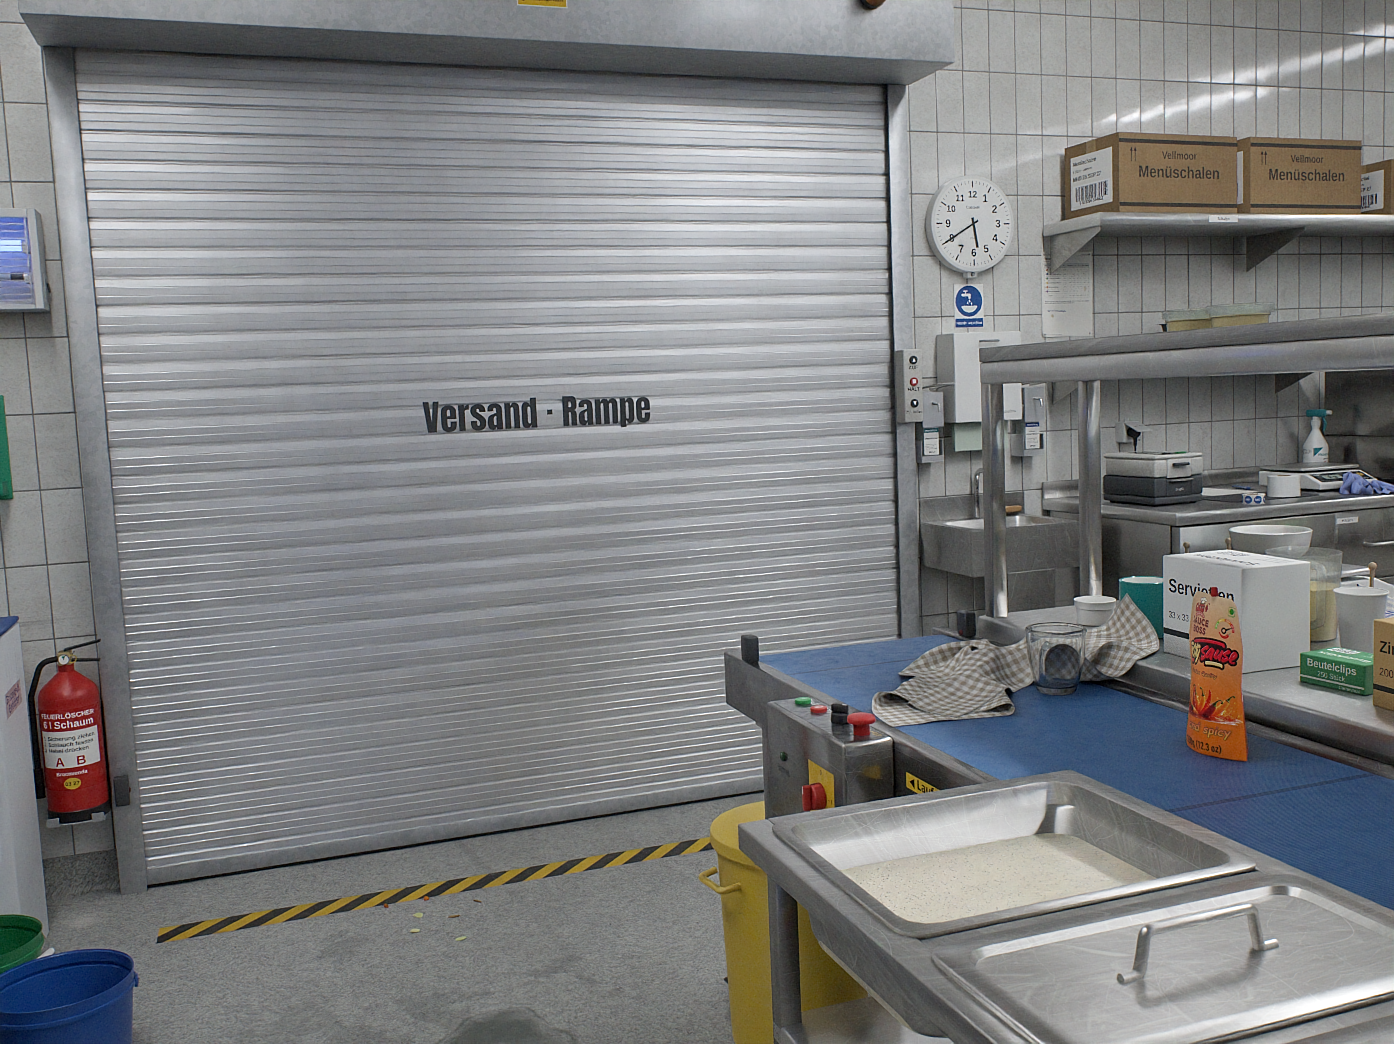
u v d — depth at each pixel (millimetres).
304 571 3630
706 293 3966
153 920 3324
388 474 3683
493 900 3361
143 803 3540
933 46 3818
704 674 4066
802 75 3928
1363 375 4557
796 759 1767
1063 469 4521
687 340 3957
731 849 2444
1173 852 1091
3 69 3319
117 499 3447
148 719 3519
